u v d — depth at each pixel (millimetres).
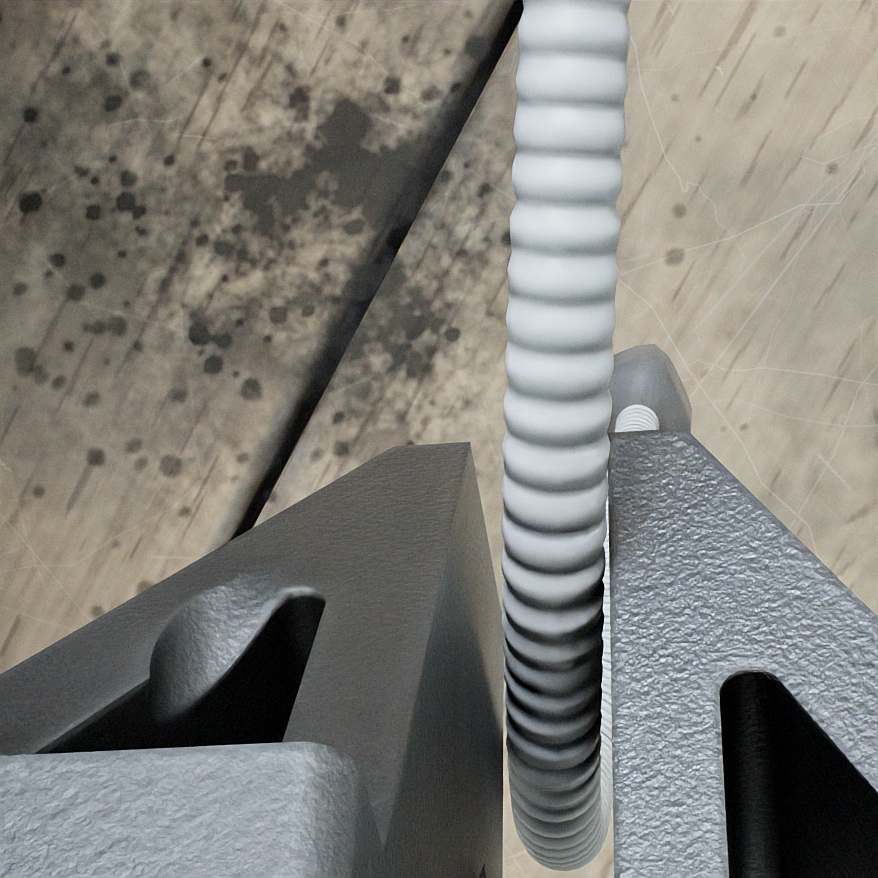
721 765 112
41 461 350
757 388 337
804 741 116
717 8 327
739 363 337
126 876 82
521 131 114
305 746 84
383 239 338
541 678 126
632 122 331
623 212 334
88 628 111
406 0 331
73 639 110
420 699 102
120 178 340
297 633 115
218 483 348
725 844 109
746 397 338
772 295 334
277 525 120
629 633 118
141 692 105
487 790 126
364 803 86
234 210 340
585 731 131
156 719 107
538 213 114
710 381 338
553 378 116
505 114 333
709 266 334
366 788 87
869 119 328
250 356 343
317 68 334
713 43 328
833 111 328
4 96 340
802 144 330
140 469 349
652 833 110
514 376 117
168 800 84
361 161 336
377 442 344
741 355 336
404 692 102
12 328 347
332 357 342
